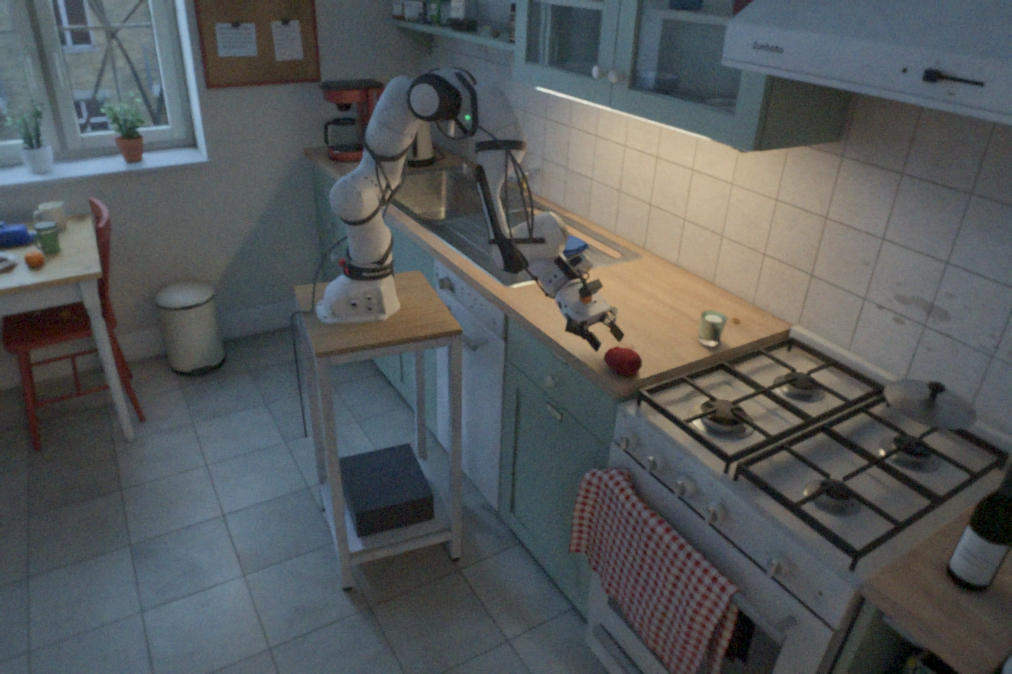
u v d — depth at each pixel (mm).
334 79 3131
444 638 1940
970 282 1366
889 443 1402
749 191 1802
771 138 1418
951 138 1337
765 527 1202
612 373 1536
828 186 1599
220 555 2172
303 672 1824
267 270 3356
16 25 2617
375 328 1777
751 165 1777
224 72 2864
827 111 1478
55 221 2571
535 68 1994
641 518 1398
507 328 1930
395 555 2207
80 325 2541
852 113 1506
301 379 3095
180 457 2585
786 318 1789
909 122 1402
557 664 1879
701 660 1330
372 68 3200
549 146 2536
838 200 1585
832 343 1670
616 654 1693
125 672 1792
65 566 2095
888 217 1489
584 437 1698
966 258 1363
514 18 2224
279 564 2152
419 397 2295
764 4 1191
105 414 2801
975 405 1410
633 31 1620
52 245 2405
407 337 1742
